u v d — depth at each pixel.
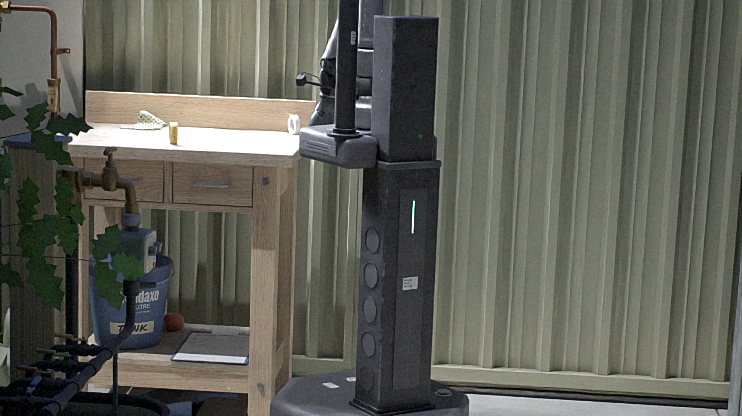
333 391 3.891
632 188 4.636
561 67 4.563
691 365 4.721
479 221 4.695
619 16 4.530
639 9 4.536
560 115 4.589
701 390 4.699
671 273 4.648
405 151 3.619
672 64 4.557
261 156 4.050
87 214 4.230
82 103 4.654
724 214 4.616
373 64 3.627
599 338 4.707
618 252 4.670
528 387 4.799
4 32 4.628
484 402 4.670
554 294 4.696
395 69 3.560
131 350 4.333
